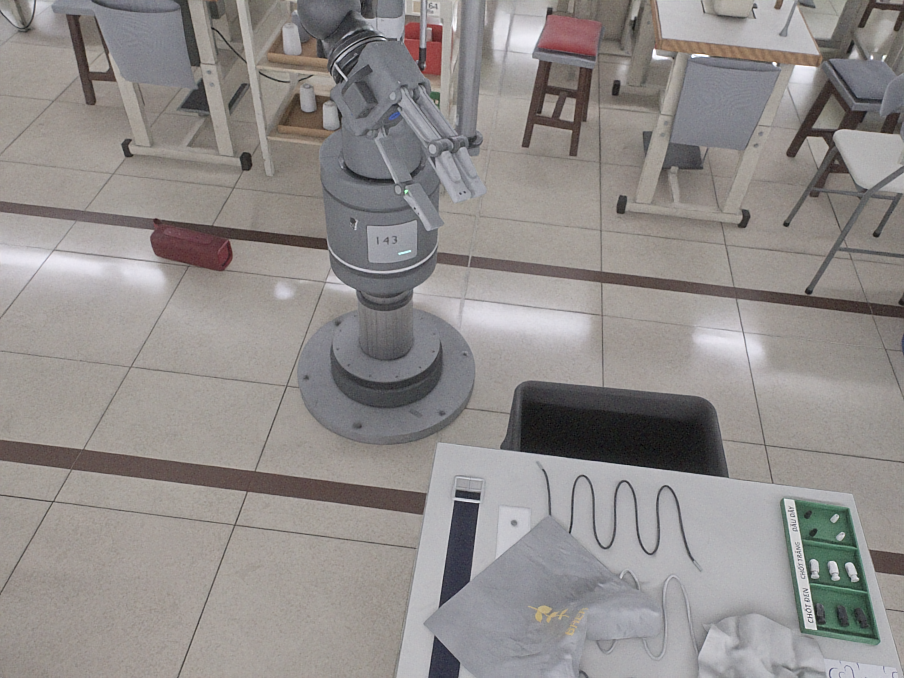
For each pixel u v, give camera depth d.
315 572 1.923
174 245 2.628
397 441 2.202
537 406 1.694
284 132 2.989
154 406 2.254
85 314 2.498
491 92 3.703
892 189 2.505
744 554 1.145
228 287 2.630
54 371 2.323
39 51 3.702
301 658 1.773
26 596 1.834
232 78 3.005
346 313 2.511
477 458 1.236
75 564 1.898
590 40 3.071
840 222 3.130
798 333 2.650
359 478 2.126
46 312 2.493
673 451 1.775
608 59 4.031
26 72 3.555
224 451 2.159
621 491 1.209
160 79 2.780
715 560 1.135
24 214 2.834
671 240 2.973
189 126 3.323
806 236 3.048
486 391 2.376
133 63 2.712
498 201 3.080
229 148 3.046
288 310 2.570
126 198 2.940
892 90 2.243
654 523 1.172
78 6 3.069
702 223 3.064
